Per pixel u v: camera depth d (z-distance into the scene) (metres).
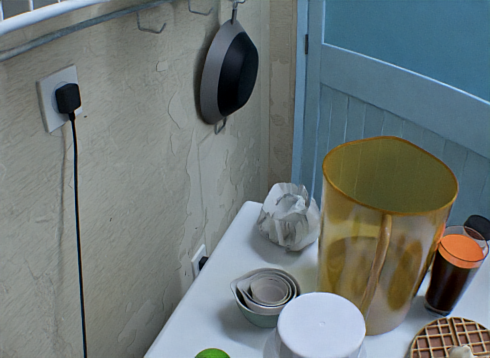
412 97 1.190
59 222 0.639
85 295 0.733
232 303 0.667
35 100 0.540
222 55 1.008
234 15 1.033
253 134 1.571
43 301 0.617
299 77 1.597
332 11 1.362
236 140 1.400
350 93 1.416
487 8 0.868
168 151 0.966
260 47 1.468
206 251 1.315
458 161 1.123
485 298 0.631
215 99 1.054
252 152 1.598
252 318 0.578
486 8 0.871
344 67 1.397
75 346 0.713
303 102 1.645
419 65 1.138
